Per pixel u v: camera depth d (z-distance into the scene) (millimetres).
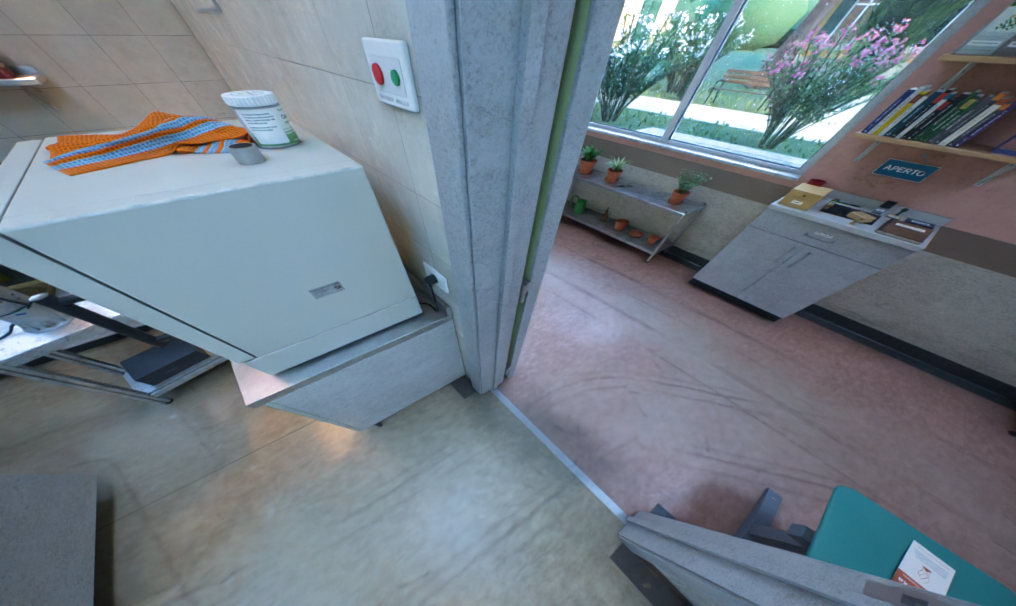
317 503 1245
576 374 1730
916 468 1392
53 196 389
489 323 871
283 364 775
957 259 1499
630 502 1269
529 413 1549
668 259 2607
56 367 1696
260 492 1270
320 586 1063
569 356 1823
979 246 1426
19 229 336
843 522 910
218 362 1616
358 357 859
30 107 1322
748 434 1493
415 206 631
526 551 1145
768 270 1846
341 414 1103
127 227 388
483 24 277
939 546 878
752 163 1904
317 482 1301
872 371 1786
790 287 1814
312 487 1287
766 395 1654
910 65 1302
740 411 1582
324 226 541
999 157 1151
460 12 261
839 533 887
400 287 801
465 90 315
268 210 467
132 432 1441
